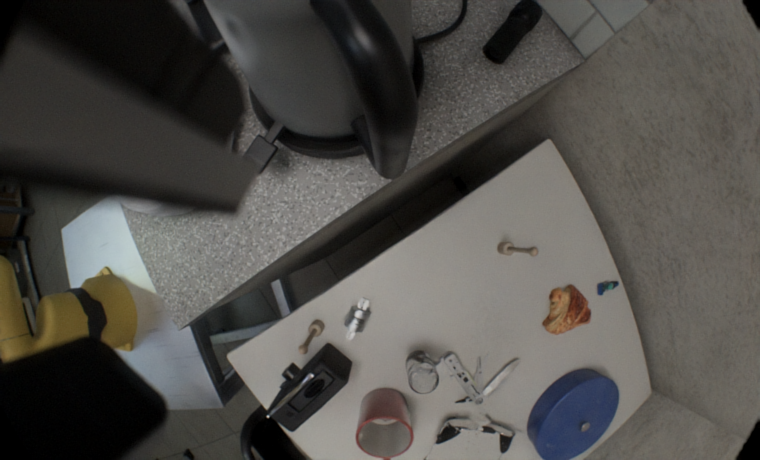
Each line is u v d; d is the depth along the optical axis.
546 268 0.469
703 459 0.155
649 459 0.316
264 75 0.180
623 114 0.311
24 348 0.162
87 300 0.365
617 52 0.257
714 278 0.240
